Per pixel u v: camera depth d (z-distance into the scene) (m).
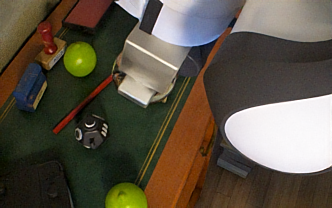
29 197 0.477
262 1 0.205
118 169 0.551
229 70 0.190
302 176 1.611
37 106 0.593
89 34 0.680
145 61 0.352
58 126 0.571
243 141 0.208
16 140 0.559
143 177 0.549
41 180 0.499
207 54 0.379
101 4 0.707
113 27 0.693
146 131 0.587
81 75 0.607
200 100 0.625
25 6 0.651
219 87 0.199
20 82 0.552
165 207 0.530
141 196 0.482
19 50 0.687
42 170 0.512
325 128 0.177
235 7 0.279
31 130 0.571
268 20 0.192
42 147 0.558
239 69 0.185
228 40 0.206
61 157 0.553
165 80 0.368
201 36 0.306
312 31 0.170
